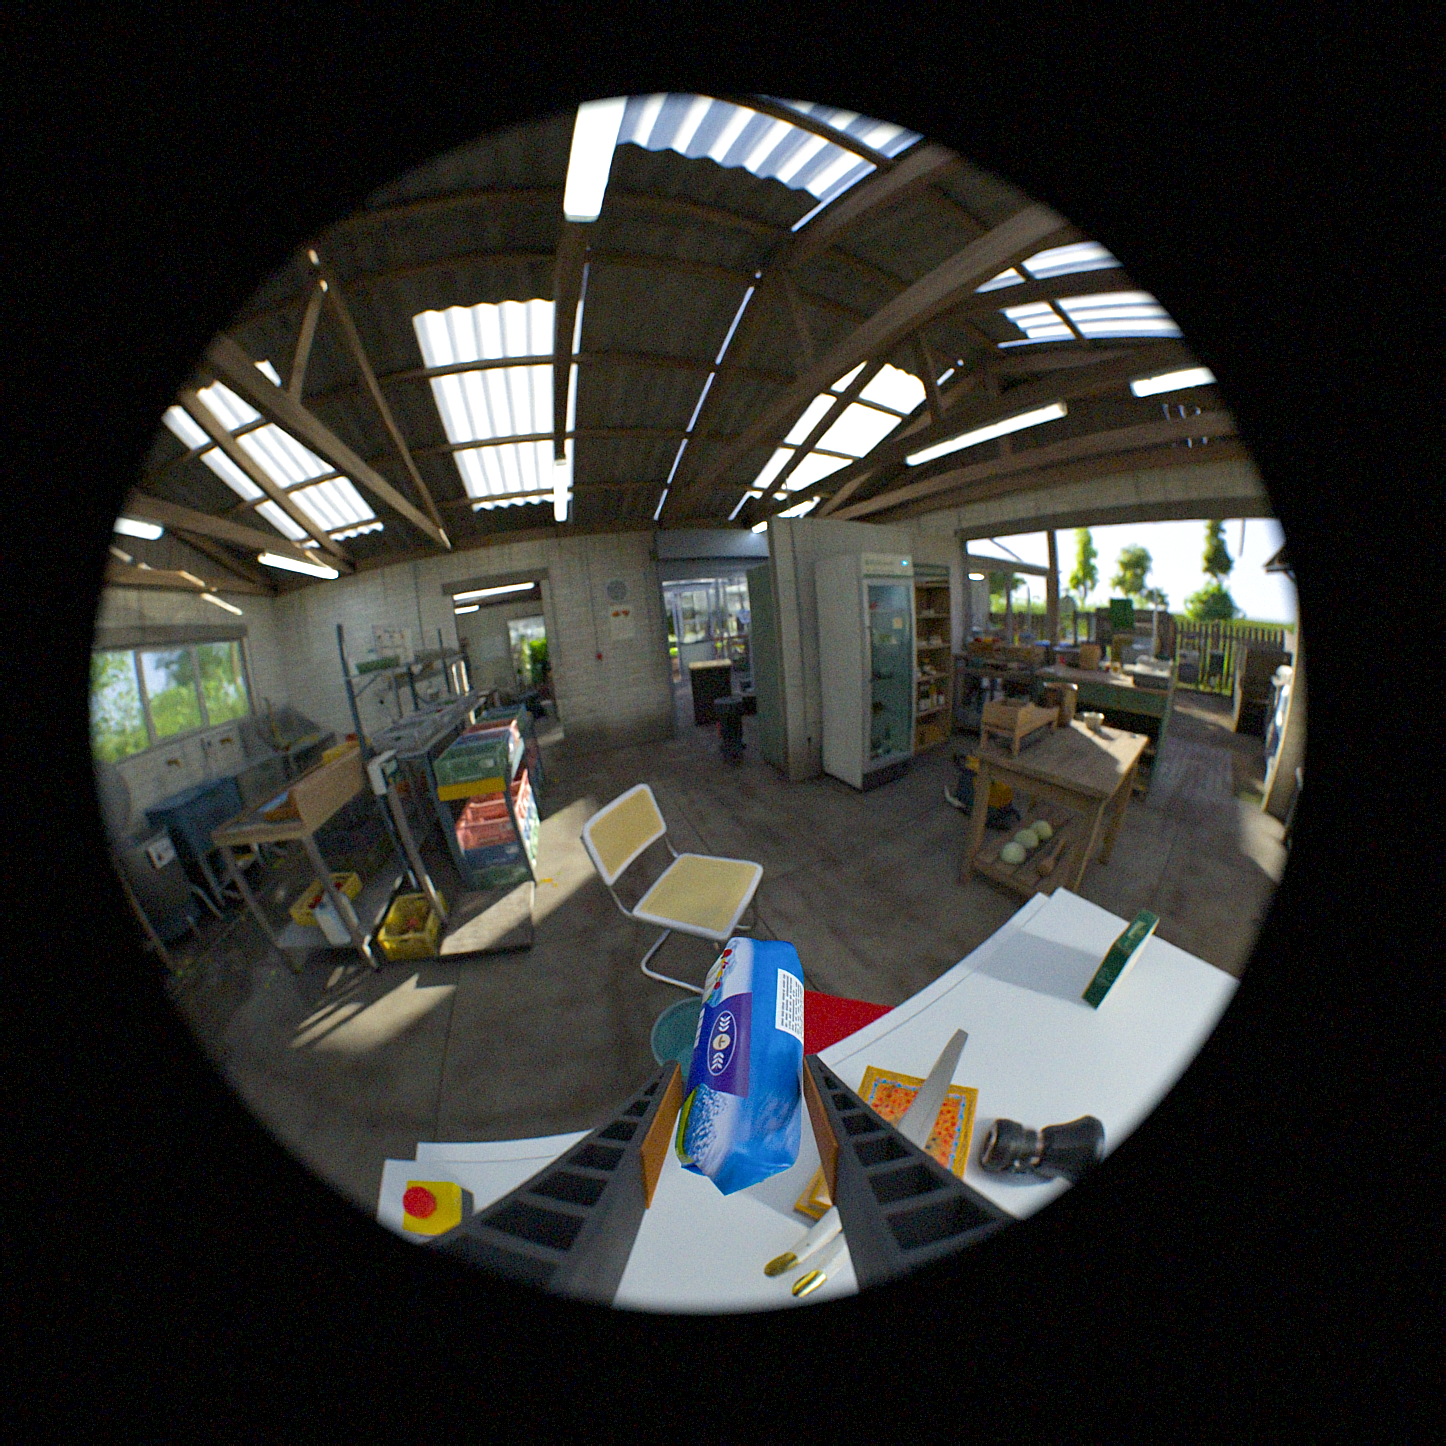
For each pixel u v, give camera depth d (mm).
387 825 1784
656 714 5017
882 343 1135
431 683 3981
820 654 3163
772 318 1991
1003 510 3064
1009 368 1940
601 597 4522
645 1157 52
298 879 1944
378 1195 343
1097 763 1159
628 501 4197
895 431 3401
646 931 1767
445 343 1574
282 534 2445
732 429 3280
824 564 2875
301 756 2955
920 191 627
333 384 1419
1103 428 1773
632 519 4686
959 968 495
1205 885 877
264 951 1180
